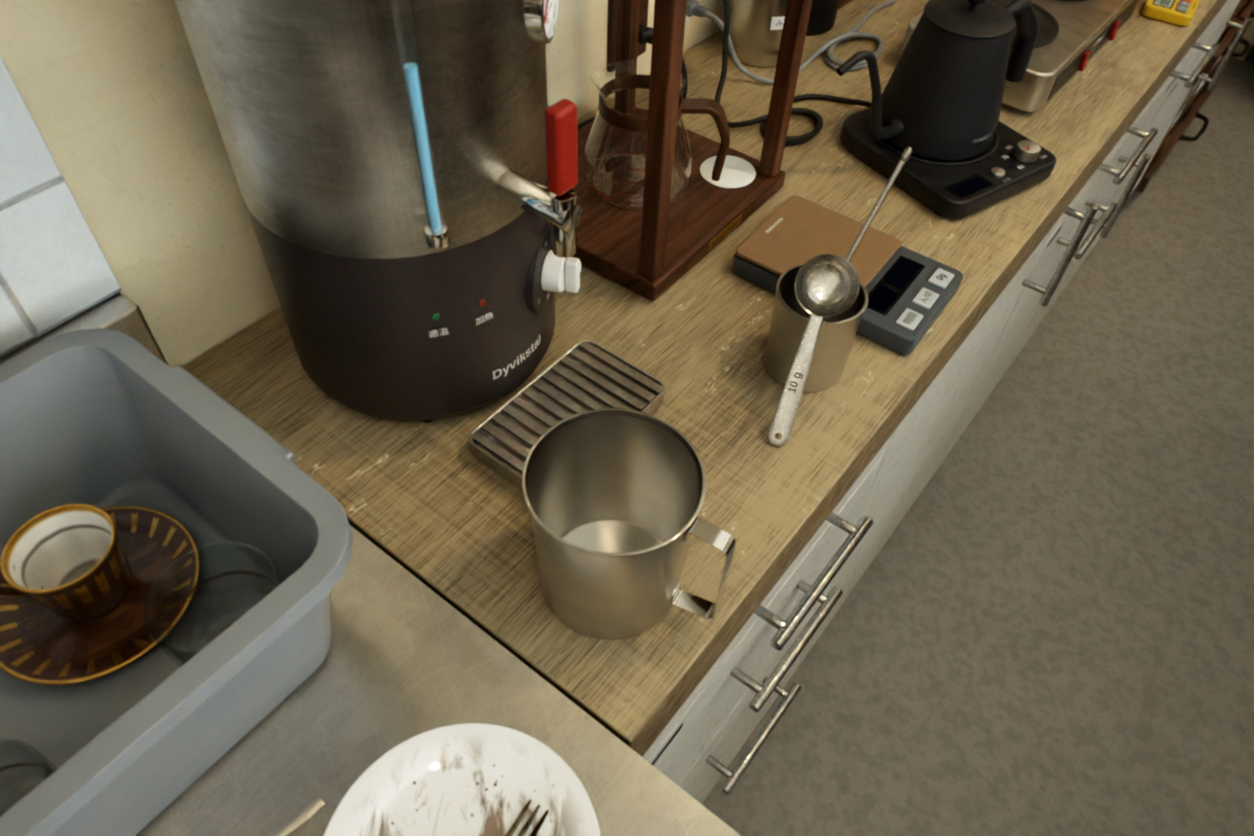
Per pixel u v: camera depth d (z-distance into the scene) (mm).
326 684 587
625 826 537
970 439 1877
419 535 665
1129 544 1719
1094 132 1068
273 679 543
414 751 547
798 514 690
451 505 683
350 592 632
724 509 690
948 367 1080
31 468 614
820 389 772
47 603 560
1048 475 1822
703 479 556
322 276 611
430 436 727
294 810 536
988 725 1474
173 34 621
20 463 607
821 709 1481
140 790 490
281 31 476
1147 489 1808
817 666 1531
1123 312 2158
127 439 653
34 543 581
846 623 1586
